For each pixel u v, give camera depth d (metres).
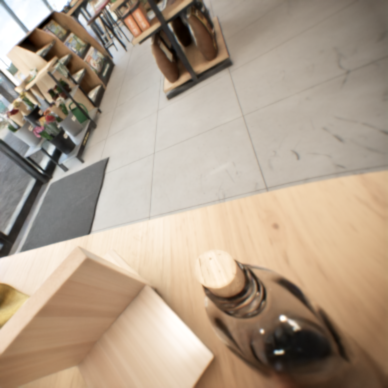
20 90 3.038
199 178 1.498
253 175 1.285
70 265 0.113
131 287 0.177
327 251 0.169
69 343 0.156
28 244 2.316
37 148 2.692
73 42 4.080
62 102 2.757
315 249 0.172
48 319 0.121
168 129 2.046
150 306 0.188
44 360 0.144
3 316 0.304
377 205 0.174
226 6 2.875
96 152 2.655
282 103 1.471
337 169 1.085
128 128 2.526
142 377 0.173
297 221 0.187
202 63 2.196
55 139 2.630
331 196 0.186
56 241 2.047
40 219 2.485
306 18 1.855
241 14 2.515
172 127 2.027
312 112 1.321
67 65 3.750
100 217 1.875
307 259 0.171
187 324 0.189
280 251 0.181
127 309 0.193
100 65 4.107
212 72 2.115
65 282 0.112
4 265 0.428
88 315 0.152
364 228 0.169
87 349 0.187
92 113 3.250
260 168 1.286
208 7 3.225
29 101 2.969
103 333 0.192
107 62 4.243
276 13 2.130
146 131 2.254
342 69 1.403
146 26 2.058
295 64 1.616
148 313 0.186
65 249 0.344
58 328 0.134
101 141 2.754
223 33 2.506
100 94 3.724
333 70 1.428
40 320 0.116
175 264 0.225
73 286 0.119
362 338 0.147
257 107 1.572
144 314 0.187
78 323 0.148
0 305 0.344
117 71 4.094
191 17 1.940
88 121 3.030
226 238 0.210
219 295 0.100
